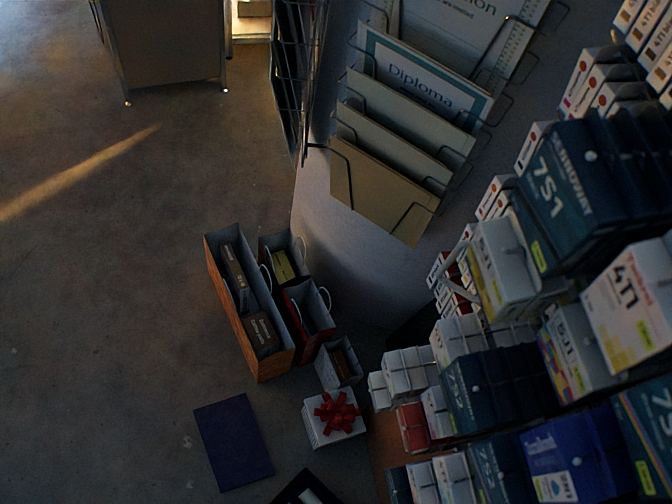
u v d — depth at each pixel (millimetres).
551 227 408
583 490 412
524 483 549
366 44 892
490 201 900
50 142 2361
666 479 349
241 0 2414
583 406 675
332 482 1886
